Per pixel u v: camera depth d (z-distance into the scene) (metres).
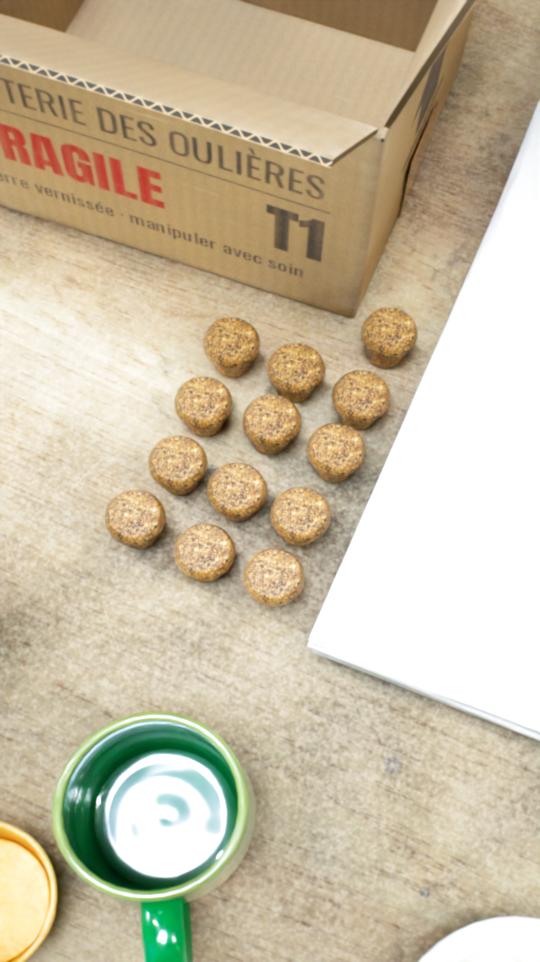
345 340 0.684
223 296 0.693
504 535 0.611
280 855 0.583
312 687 0.612
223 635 0.621
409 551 0.607
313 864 0.581
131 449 0.658
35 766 0.596
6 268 0.698
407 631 0.593
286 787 0.594
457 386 0.641
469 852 0.584
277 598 0.596
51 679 0.612
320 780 0.596
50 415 0.665
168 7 0.763
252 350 0.646
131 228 0.680
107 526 0.611
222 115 0.454
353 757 0.600
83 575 0.632
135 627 0.622
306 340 0.683
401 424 0.665
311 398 0.670
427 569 0.604
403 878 0.580
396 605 0.597
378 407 0.634
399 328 0.651
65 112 0.596
